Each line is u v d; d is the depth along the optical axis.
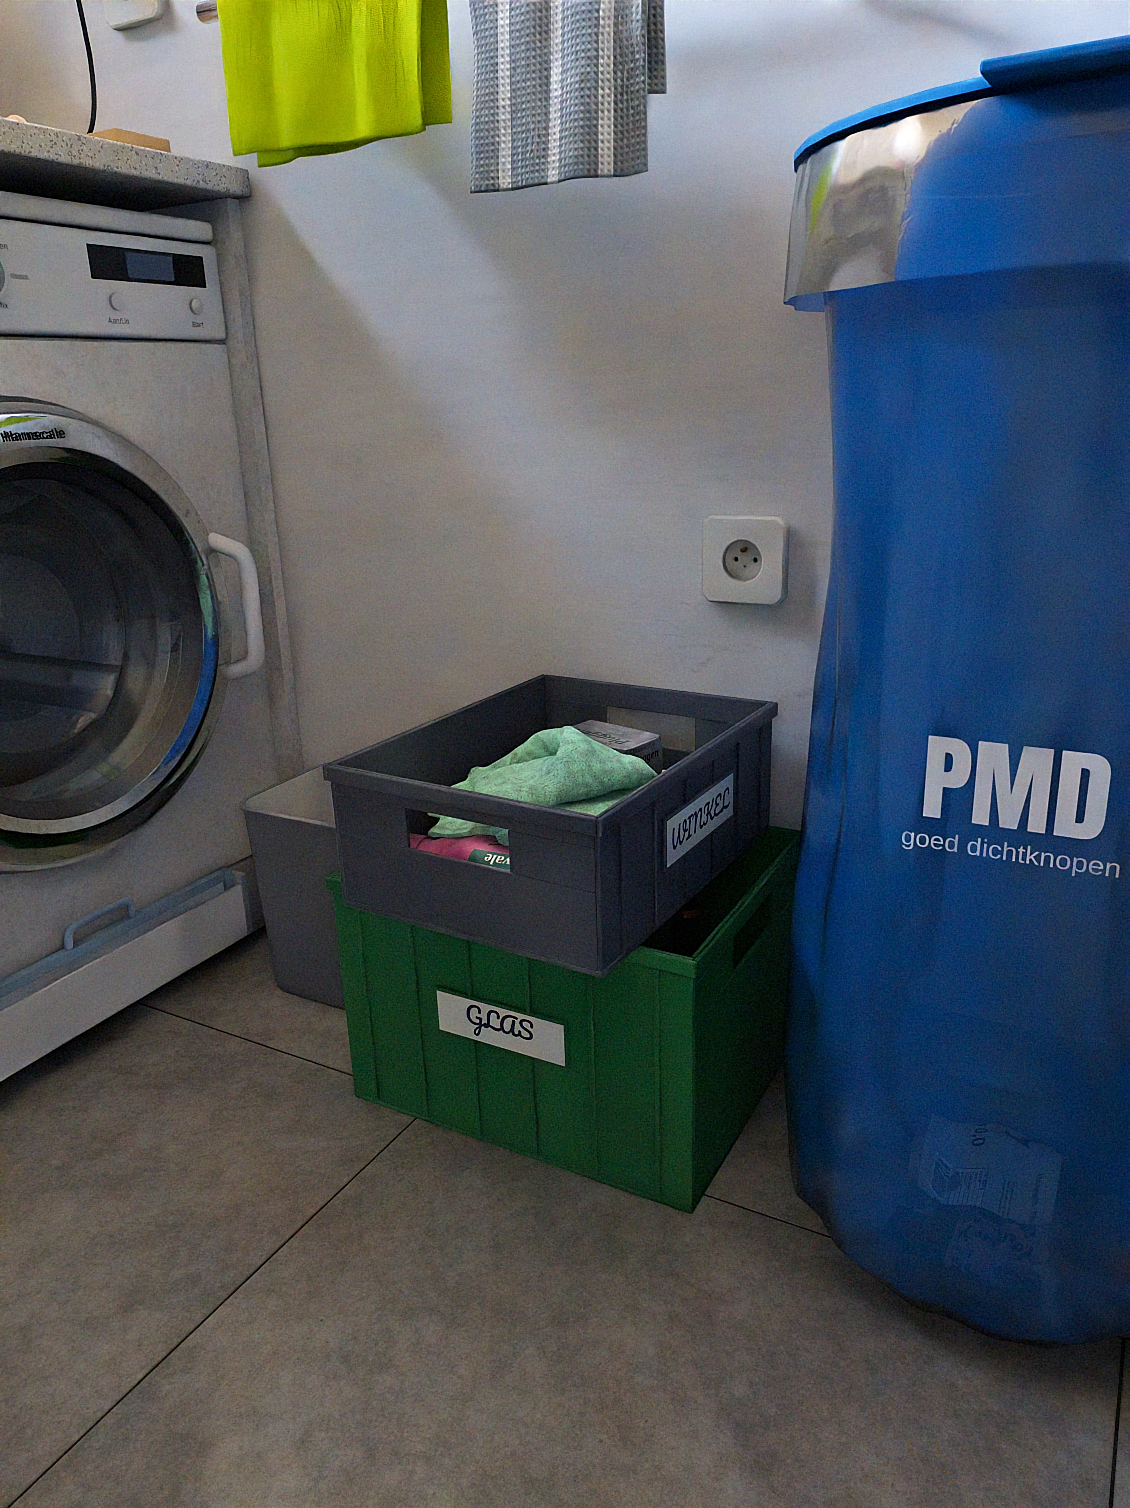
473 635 1.211
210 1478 0.698
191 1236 0.903
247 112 0.994
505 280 1.068
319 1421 0.734
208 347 1.207
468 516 1.169
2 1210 0.941
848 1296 0.818
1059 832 0.607
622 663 1.128
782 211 0.925
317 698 1.355
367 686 1.309
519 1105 0.966
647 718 1.132
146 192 1.133
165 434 1.171
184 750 1.188
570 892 0.799
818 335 0.939
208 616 1.198
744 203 0.938
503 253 1.061
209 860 1.302
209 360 1.210
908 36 0.843
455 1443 0.715
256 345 1.243
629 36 0.819
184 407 1.188
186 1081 1.112
